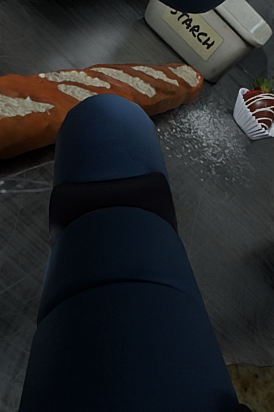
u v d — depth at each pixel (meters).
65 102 0.143
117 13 0.282
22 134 0.127
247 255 0.204
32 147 0.138
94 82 0.164
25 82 0.135
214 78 0.311
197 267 0.172
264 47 0.387
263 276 0.202
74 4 0.246
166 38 0.303
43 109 0.136
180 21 0.285
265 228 0.234
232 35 0.271
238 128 0.302
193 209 0.196
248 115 0.287
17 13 0.198
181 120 0.246
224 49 0.282
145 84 0.194
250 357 0.160
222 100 0.315
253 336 0.169
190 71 0.252
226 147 0.266
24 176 0.139
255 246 0.214
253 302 0.183
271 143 0.331
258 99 0.282
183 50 0.302
